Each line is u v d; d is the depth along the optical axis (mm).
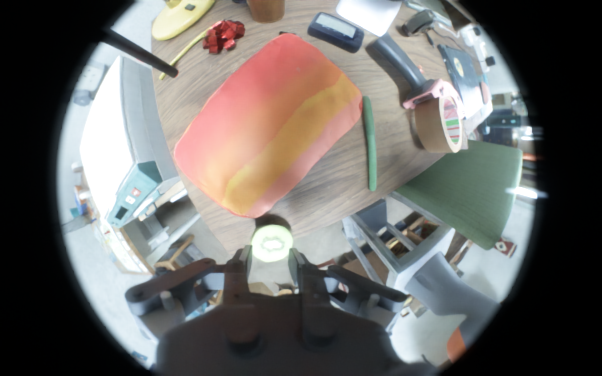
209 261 61
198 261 59
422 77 100
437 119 102
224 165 123
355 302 52
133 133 111
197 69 116
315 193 177
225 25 80
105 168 94
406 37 109
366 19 97
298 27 111
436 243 273
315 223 189
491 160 98
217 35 87
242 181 129
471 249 487
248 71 103
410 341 285
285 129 118
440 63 120
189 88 123
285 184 138
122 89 72
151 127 155
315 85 110
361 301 50
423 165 181
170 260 622
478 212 85
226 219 178
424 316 390
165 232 979
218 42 98
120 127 86
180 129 138
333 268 78
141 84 114
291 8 97
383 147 167
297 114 116
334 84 111
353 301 53
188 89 123
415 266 281
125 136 94
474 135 954
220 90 107
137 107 115
